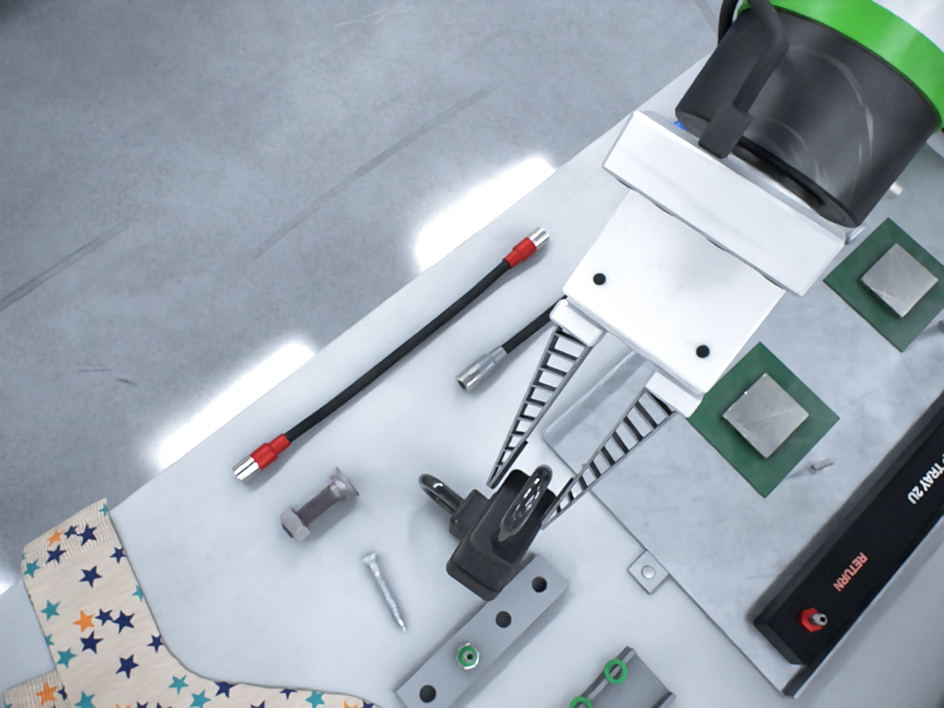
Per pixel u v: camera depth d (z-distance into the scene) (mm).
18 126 1563
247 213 1544
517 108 1695
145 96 1615
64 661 523
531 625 563
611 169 297
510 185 1625
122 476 1346
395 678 542
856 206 324
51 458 1345
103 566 547
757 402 628
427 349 629
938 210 721
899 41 294
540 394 625
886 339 669
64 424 1367
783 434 621
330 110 1647
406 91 1683
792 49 308
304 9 1733
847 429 636
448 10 1771
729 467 615
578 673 555
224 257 1507
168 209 1531
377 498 584
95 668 523
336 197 1576
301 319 1478
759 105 313
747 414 624
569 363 637
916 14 291
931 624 591
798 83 307
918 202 722
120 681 522
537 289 658
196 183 1557
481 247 666
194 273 1489
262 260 1512
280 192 1568
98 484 1337
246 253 1514
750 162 332
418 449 600
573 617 568
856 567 571
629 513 595
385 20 1744
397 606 554
